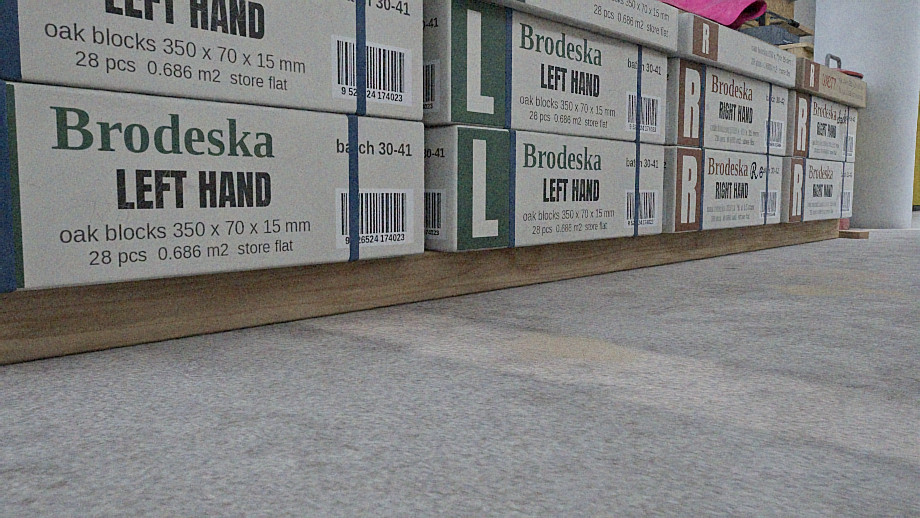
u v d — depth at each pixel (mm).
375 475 250
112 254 412
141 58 417
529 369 397
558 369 397
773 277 818
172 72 431
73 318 424
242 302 504
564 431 296
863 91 1421
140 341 454
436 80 614
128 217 417
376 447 277
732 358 425
